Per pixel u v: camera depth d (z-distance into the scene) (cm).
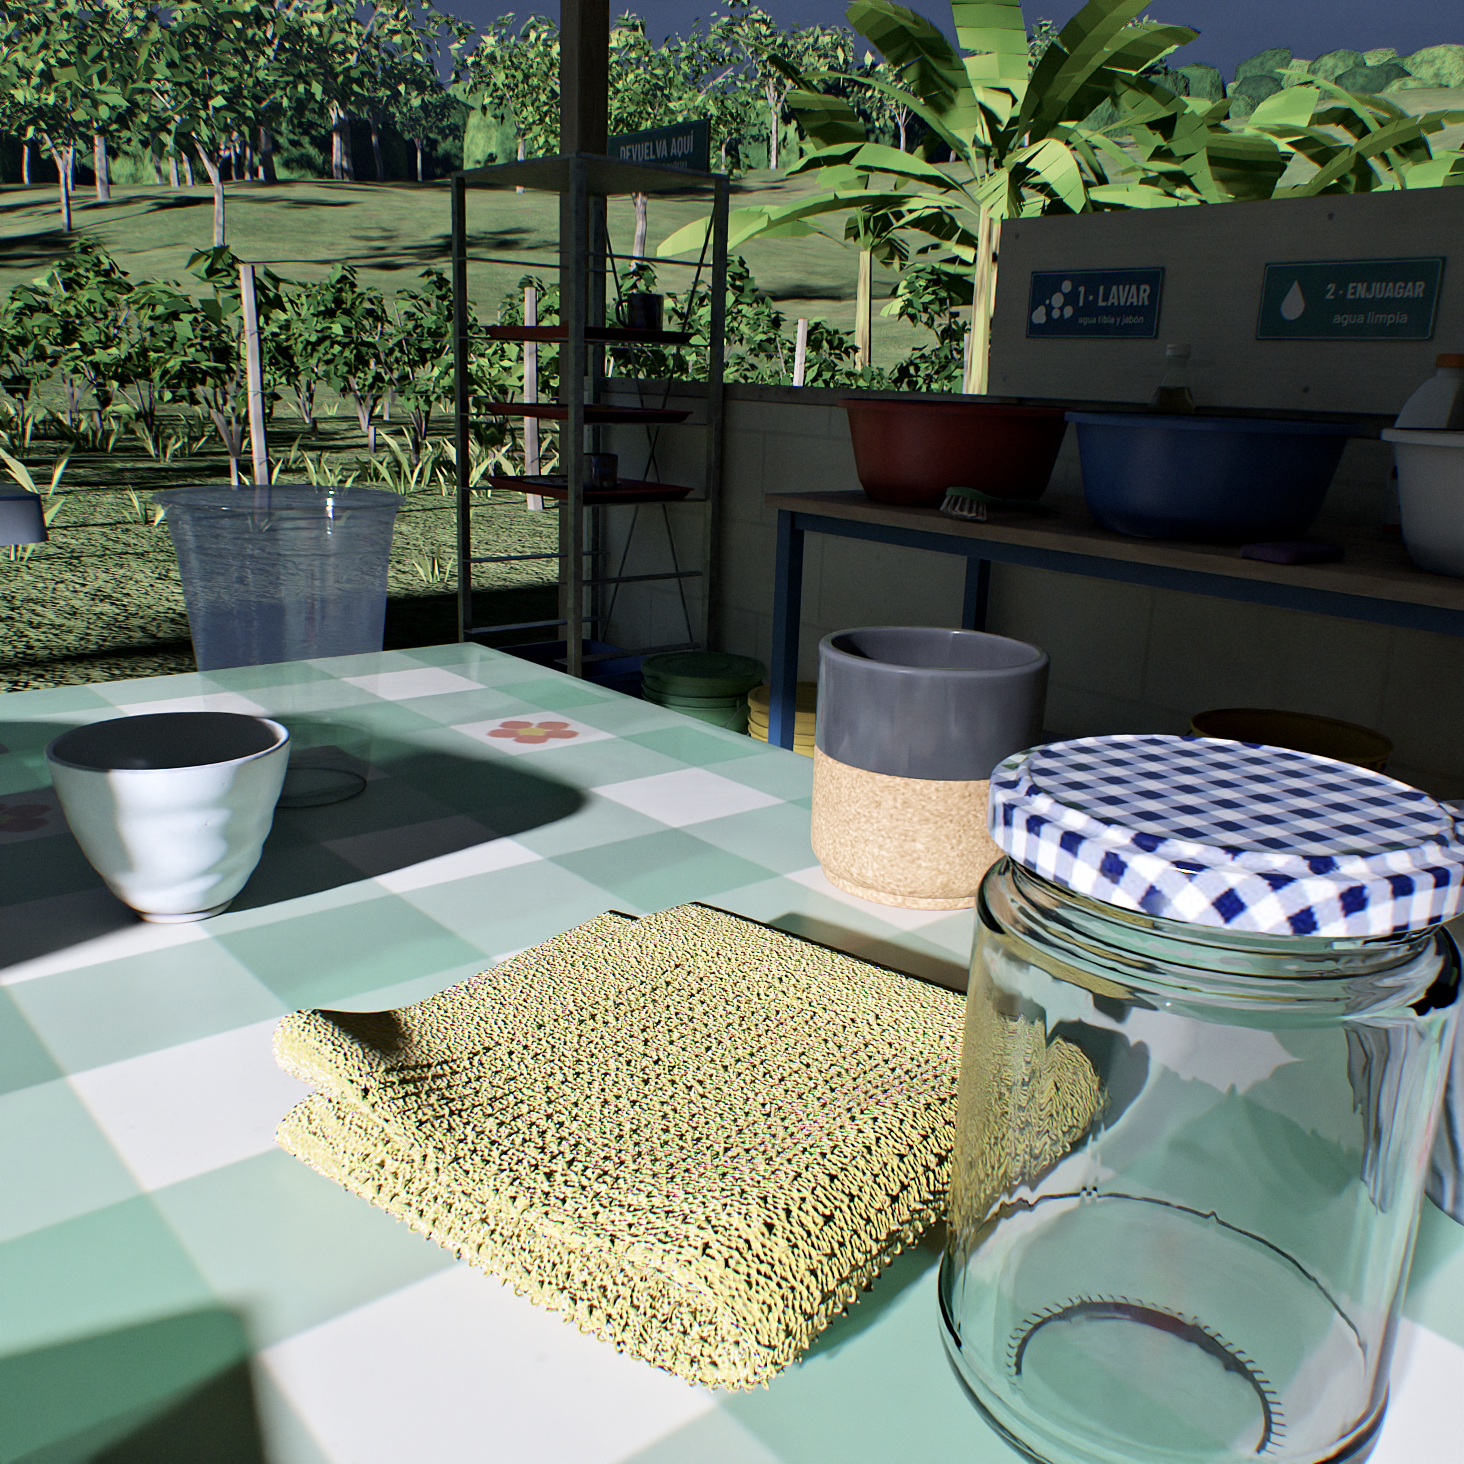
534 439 904.6
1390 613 143.5
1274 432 158.1
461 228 301.2
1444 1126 28.2
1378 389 189.7
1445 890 18.2
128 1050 34.5
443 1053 30.5
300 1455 22.0
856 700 44.2
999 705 43.4
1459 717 190.5
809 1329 23.2
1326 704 205.1
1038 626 244.2
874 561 273.2
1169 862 18.1
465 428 312.7
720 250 290.3
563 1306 25.0
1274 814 19.9
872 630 49.4
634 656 327.2
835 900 46.2
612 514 340.5
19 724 63.8
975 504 178.0
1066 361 228.3
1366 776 22.1
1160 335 214.2
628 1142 27.6
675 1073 30.5
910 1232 25.7
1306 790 21.2
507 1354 24.5
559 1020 32.6
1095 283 221.6
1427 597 138.0
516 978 34.3
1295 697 208.7
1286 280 197.2
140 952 40.2
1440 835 19.1
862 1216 24.8
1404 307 185.2
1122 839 18.8
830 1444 22.7
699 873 48.2
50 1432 22.3
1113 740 23.8
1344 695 202.7
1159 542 166.1
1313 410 197.3
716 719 277.7
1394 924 17.9
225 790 40.1
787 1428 23.0
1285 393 200.0
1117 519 172.7
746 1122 28.1
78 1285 25.8
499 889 46.0
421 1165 26.6
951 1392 23.9
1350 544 171.9
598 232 324.0
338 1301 25.7
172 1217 28.0
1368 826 19.5
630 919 39.8
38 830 50.0
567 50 326.7
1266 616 210.4
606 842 51.0
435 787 56.8
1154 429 163.3
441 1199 27.7
